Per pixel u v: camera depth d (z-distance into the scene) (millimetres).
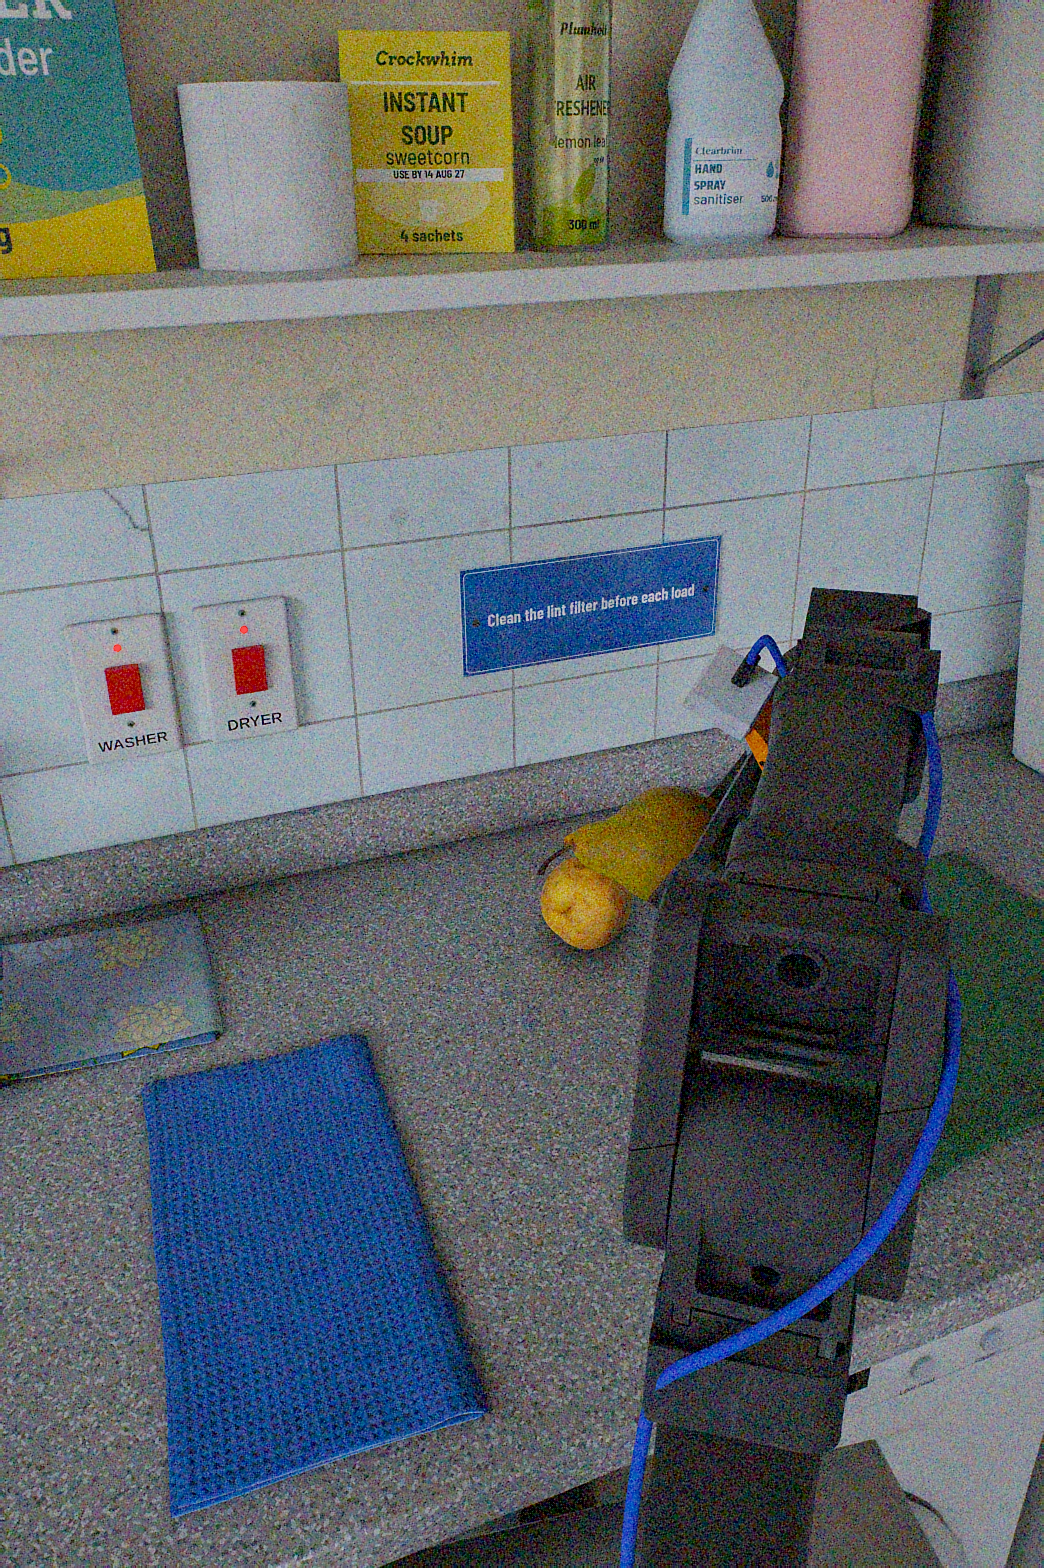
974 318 1157
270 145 720
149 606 985
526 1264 733
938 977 354
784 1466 385
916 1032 357
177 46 833
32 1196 786
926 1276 721
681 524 1137
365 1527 595
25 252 726
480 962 1002
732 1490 390
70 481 925
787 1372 376
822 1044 401
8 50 683
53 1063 893
